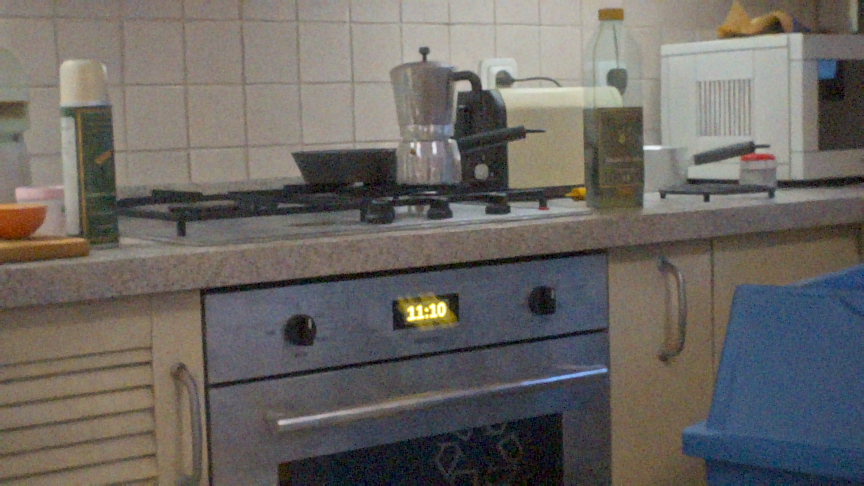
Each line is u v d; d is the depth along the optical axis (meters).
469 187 1.889
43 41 2.029
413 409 1.655
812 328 1.377
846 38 2.390
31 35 2.019
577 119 2.278
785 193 2.233
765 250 2.064
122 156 2.107
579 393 1.876
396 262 1.656
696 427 1.462
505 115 2.198
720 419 1.439
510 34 2.500
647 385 1.948
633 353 1.929
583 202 2.161
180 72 2.151
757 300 1.415
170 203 2.061
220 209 1.835
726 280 2.022
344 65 2.313
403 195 2.060
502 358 1.800
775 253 2.077
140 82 2.115
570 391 1.867
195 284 1.513
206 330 1.566
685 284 1.977
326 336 1.652
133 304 1.517
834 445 1.354
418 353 1.727
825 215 2.074
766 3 2.862
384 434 1.706
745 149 2.298
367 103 2.342
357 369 1.679
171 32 2.139
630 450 1.937
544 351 1.838
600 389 1.897
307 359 1.639
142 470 1.538
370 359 1.688
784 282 2.091
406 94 1.925
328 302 1.651
